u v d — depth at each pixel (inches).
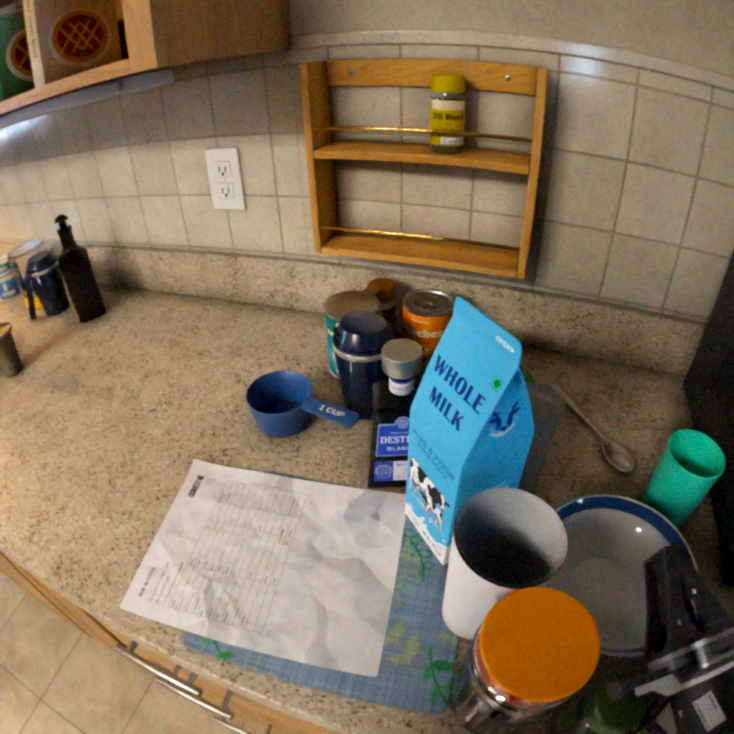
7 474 22.08
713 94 17.30
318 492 21.40
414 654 15.23
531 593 11.07
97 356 30.98
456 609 14.28
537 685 9.08
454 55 21.27
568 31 18.71
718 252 22.04
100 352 31.36
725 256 21.97
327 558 18.64
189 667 15.16
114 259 37.72
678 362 26.48
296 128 26.58
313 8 21.90
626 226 23.52
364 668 14.86
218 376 28.65
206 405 26.55
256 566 18.35
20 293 40.59
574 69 19.60
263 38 20.80
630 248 24.16
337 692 14.17
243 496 21.28
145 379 28.67
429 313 25.38
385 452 20.11
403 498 20.98
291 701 13.95
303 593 17.36
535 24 19.09
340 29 22.33
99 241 37.75
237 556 18.71
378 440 19.71
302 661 15.10
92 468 22.69
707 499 19.28
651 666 9.36
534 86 20.66
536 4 18.40
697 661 8.70
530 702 8.91
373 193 27.72
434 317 25.13
